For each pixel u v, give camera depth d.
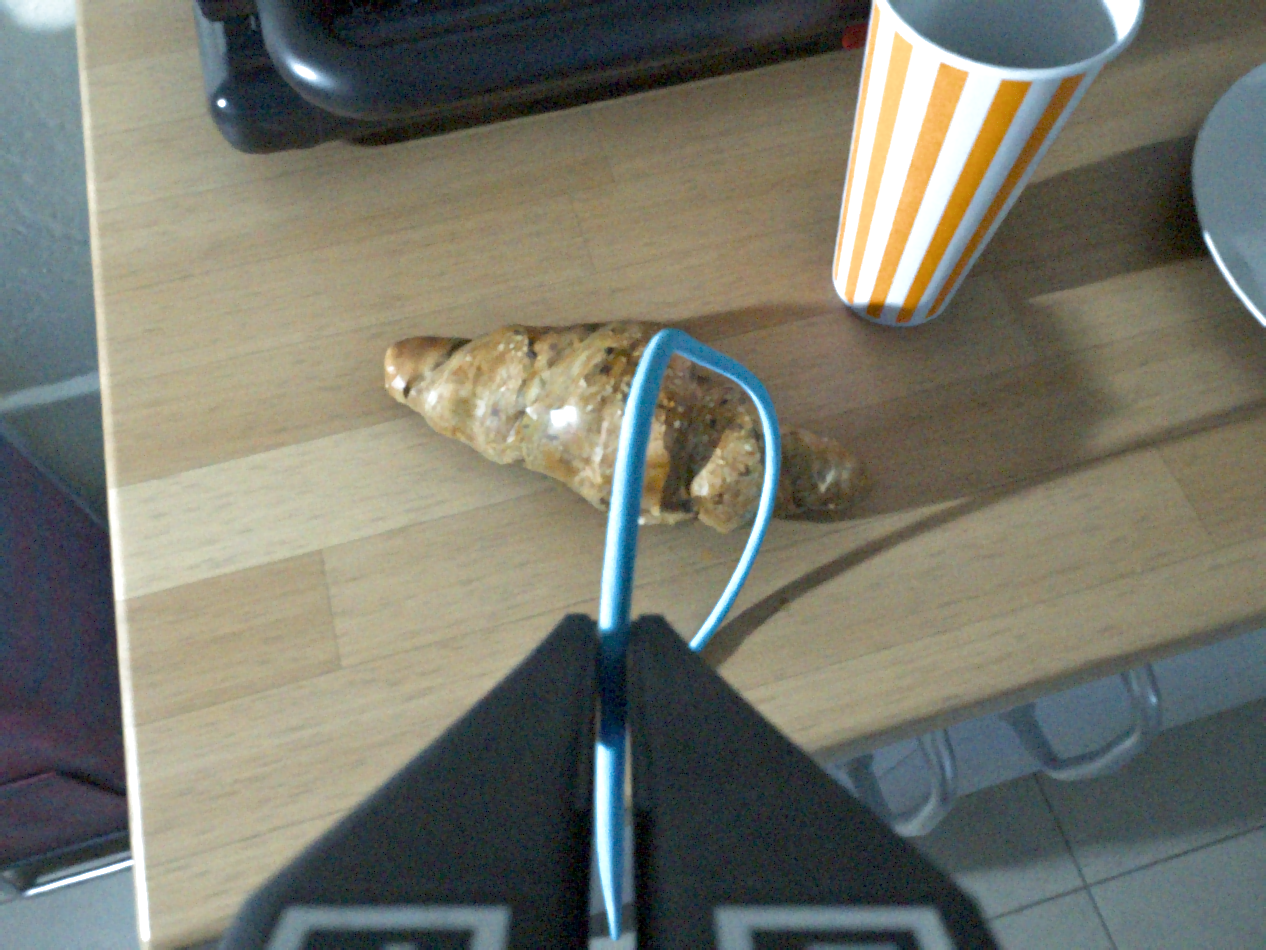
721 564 0.327
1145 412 0.355
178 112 0.419
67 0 0.643
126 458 0.344
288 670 0.310
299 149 0.410
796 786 0.093
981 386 0.359
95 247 0.387
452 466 0.343
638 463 0.144
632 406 0.149
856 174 0.323
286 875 0.078
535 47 0.304
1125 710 0.727
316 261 0.383
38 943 1.095
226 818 0.290
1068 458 0.346
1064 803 1.169
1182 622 0.320
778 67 0.433
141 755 0.298
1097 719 0.724
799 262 0.385
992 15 0.311
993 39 0.317
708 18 0.312
